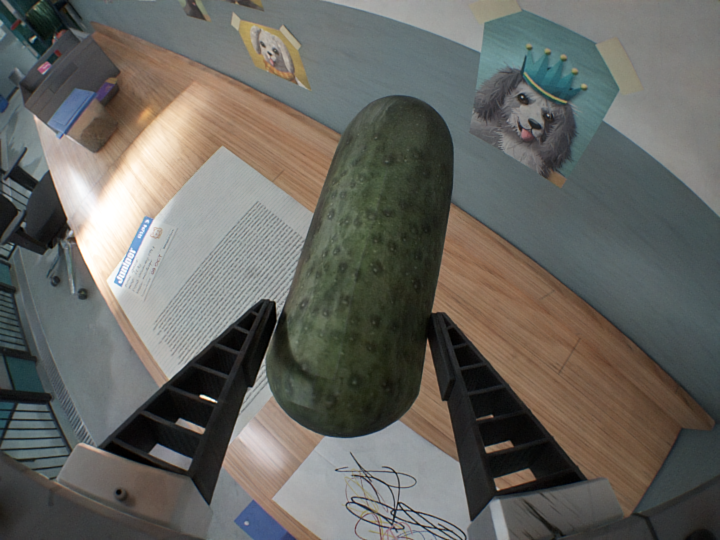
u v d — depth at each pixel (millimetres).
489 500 53
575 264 326
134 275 531
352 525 371
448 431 399
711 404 267
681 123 129
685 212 168
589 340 391
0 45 2540
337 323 94
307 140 547
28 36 1208
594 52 141
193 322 489
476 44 201
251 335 92
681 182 156
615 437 357
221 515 1161
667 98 126
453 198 415
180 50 622
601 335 357
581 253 304
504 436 75
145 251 544
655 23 98
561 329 418
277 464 409
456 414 80
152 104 695
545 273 377
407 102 121
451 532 352
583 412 378
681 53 99
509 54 188
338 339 92
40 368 1505
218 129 616
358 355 91
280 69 424
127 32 782
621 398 373
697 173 141
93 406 1385
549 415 385
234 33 409
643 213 204
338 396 88
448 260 471
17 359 1341
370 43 272
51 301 1646
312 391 89
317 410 90
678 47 98
